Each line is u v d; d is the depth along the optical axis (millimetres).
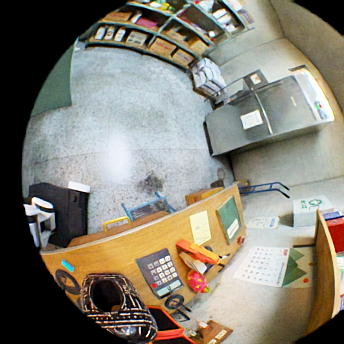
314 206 568
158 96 1249
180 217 399
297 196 1206
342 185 801
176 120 1456
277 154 1809
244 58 1704
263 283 318
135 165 947
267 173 1978
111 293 87
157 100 1233
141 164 999
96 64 419
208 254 257
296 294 172
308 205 668
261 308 182
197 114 1856
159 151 1187
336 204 591
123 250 210
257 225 912
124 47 661
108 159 736
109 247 181
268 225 846
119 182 796
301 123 942
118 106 814
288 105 987
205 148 1846
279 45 1073
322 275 145
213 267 459
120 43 498
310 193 1110
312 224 560
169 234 346
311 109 817
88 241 149
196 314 204
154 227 312
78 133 482
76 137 468
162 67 1331
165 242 325
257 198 1709
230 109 1483
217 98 2393
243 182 2036
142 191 959
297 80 812
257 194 1936
